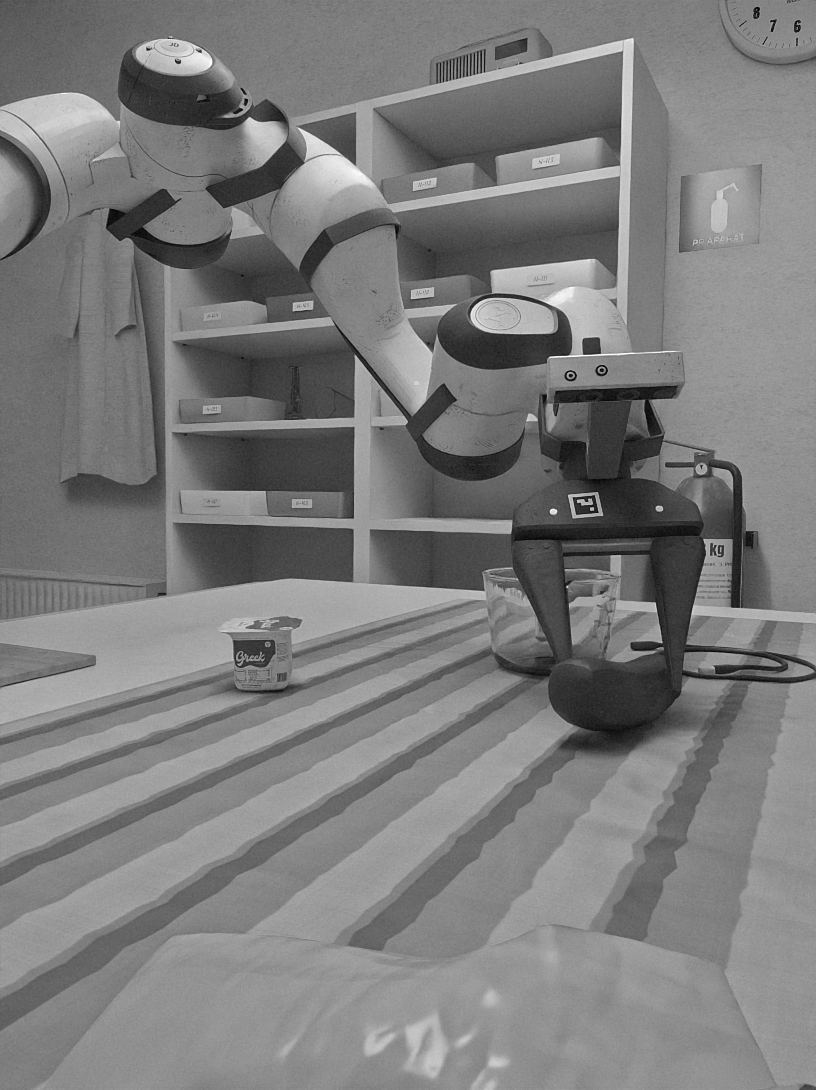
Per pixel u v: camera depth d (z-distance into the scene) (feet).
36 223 2.527
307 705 2.052
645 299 5.104
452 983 0.771
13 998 0.864
